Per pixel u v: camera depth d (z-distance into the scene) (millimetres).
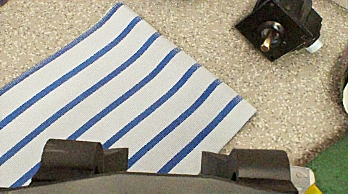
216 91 574
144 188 151
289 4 578
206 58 614
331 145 571
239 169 191
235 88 596
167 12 645
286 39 589
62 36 604
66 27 612
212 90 574
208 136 547
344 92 563
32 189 151
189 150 538
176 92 575
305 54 637
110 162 222
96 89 564
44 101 547
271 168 191
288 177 191
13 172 501
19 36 596
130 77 578
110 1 642
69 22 616
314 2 688
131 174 150
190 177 150
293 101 596
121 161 248
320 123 585
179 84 579
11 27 601
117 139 535
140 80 578
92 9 632
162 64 588
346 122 590
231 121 559
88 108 550
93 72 575
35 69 565
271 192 152
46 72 565
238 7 665
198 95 574
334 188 507
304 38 580
